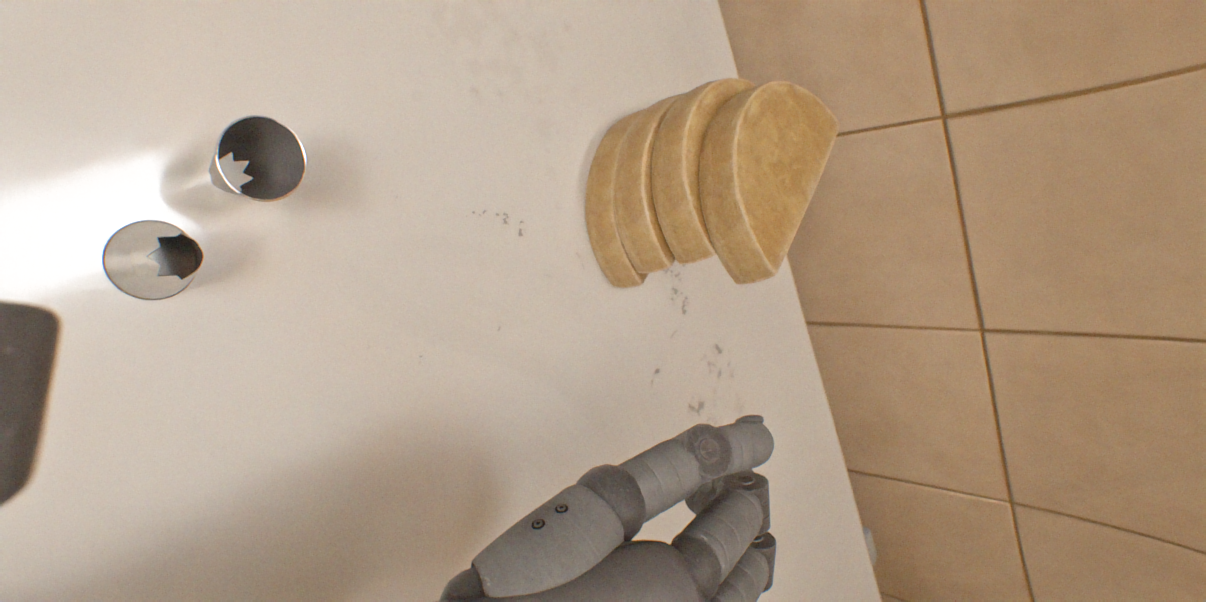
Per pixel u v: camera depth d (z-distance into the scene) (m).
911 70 0.525
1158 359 0.510
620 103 0.441
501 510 0.370
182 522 0.262
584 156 0.417
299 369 0.294
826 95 0.580
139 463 0.252
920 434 0.681
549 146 0.397
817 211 0.638
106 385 0.245
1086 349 0.537
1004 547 0.679
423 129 0.339
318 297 0.301
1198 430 0.521
